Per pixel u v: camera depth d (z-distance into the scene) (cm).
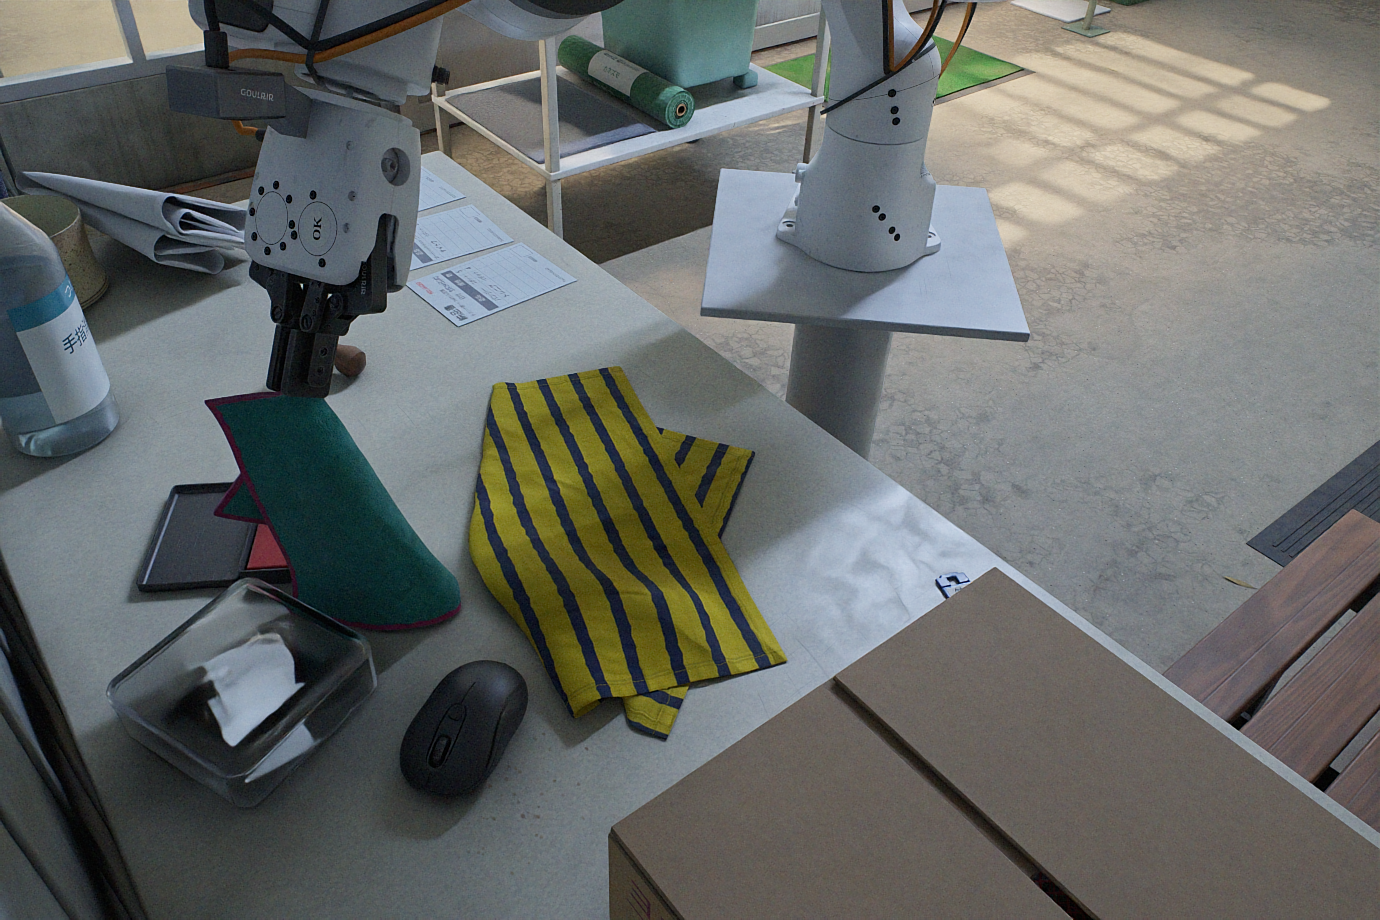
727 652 72.8
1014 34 413.5
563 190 291.7
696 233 275.4
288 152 59.9
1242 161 325.9
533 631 72.0
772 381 225.0
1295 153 332.5
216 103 51.9
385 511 68.9
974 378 228.9
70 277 101.0
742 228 121.0
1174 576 184.3
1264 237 286.5
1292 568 126.0
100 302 104.5
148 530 80.2
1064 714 53.4
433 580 72.3
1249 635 117.4
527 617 72.8
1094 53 399.6
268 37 56.3
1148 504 198.9
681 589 75.6
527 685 70.4
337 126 58.1
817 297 109.8
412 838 61.5
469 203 124.2
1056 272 266.9
